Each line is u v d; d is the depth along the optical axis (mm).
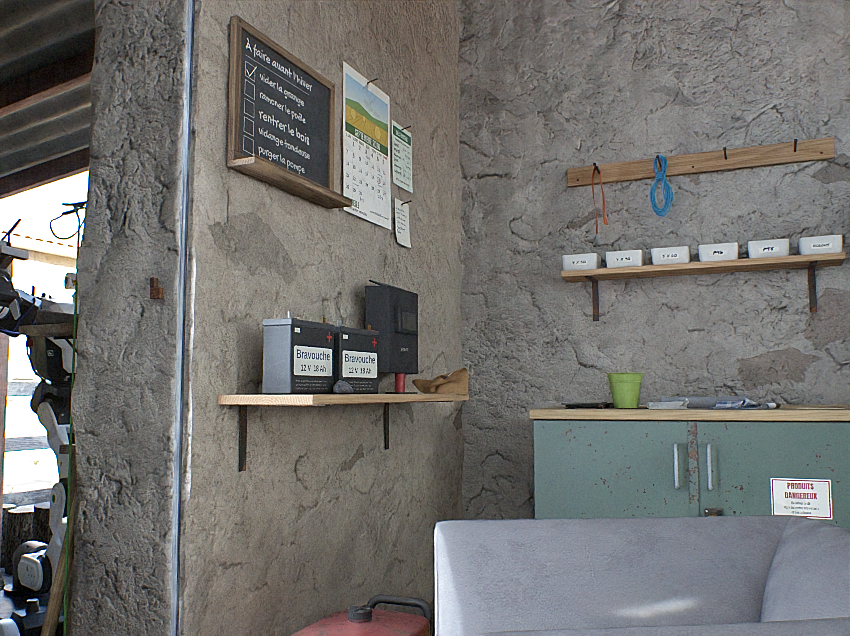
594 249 2840
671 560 1288
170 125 1673
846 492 2026
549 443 2361
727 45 2711
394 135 2508
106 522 1639
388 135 2466
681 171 2706
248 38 1779
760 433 2124
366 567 2226
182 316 1591
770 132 2639
